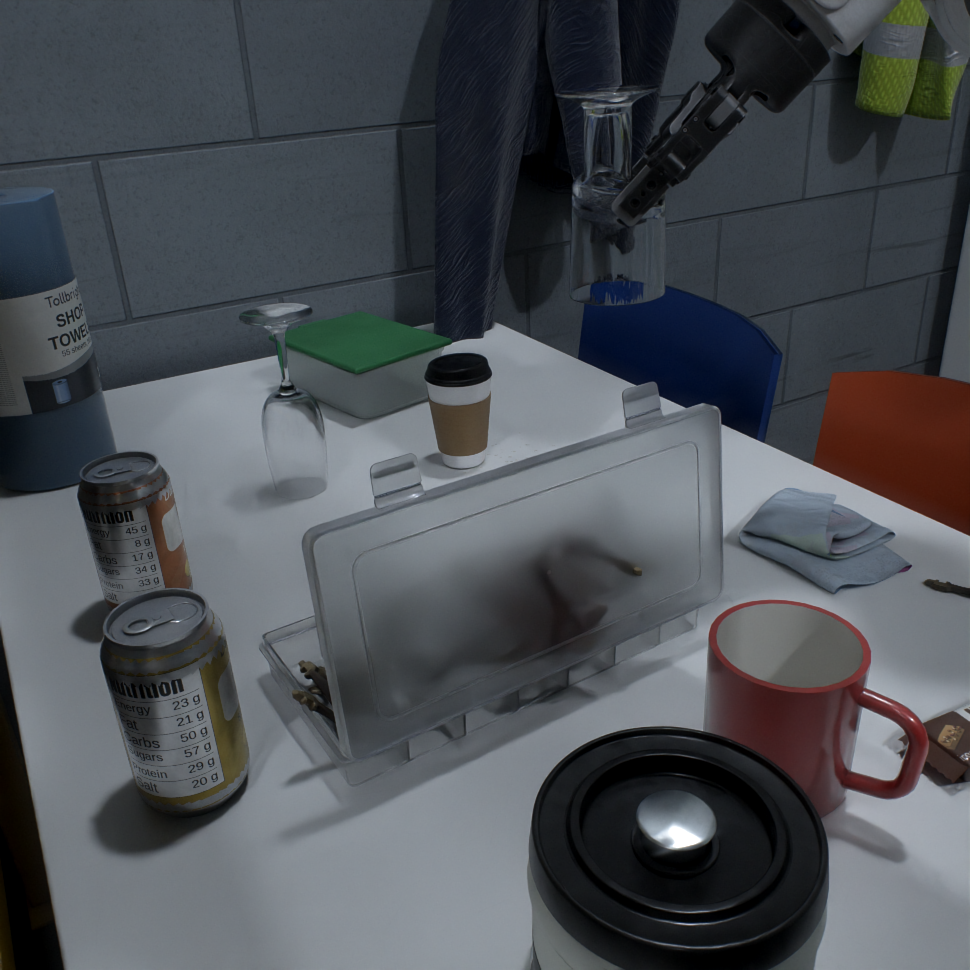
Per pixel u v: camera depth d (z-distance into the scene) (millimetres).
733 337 1112
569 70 1226
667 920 350
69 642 704
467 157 1243
